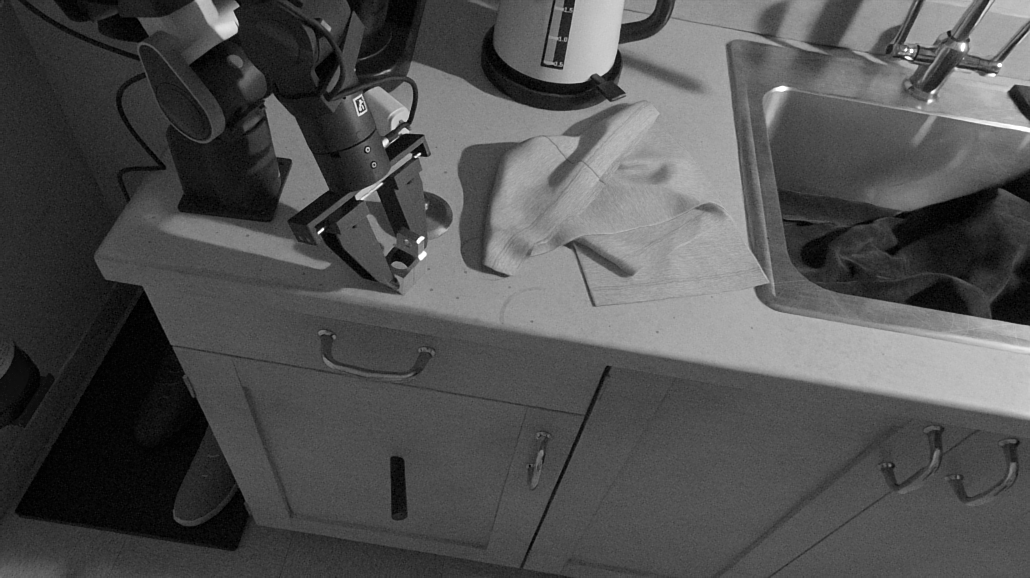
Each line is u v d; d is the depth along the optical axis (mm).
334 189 584
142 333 1626
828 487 897
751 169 823
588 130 818
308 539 1392
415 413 880
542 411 835
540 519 1105
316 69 562
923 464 820
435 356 769
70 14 1071
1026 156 975
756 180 813
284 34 497
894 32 992
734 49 978
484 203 743
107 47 580
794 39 1018
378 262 621
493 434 915
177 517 1347
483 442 937
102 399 1517
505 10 815
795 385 663
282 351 801
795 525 1000
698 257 728
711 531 1076
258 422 973
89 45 1205
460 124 817
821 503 934
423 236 661
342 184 576
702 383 746
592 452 902
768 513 999
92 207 1474
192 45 571
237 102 605
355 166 567
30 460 1403
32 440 1398
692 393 778
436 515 1169
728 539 1092
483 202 743
